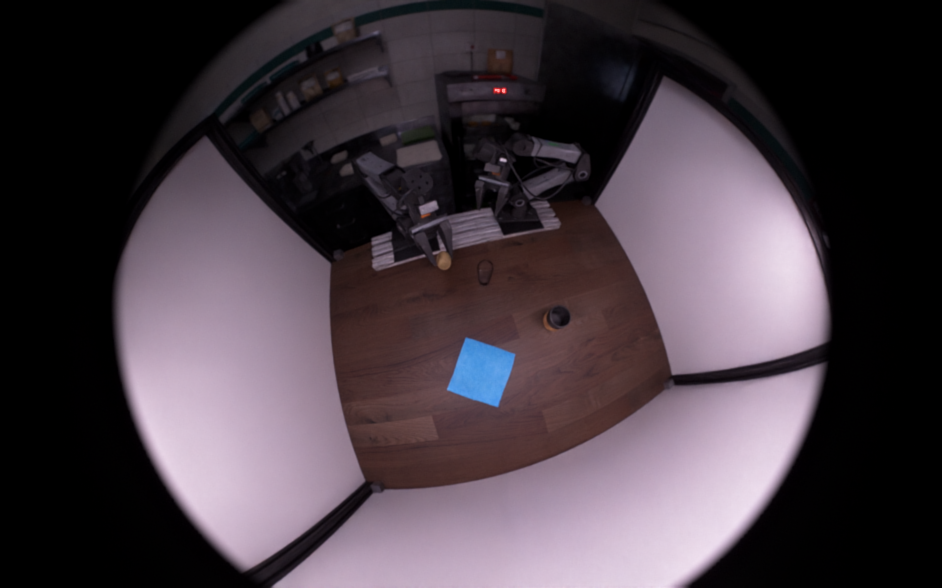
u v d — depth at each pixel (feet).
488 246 2.686
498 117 3.479
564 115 3.960
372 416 1.980
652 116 1.082
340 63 1.555
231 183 0.713
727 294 1.025
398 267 2.606
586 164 1.664
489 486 1.544
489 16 1.185
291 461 0.890
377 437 1.893
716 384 1.084
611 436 1.659
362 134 3.691
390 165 1.472
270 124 1.755
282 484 0.646
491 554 0.583
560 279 2.516
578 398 2.021
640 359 2.123
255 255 1.165
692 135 0.750
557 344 2.244
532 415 1.985
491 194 4.969
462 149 3.463
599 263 2.598
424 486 1.688
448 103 2.427
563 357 2.192
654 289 2.240
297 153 3.045
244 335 0.936
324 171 3.675
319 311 2.171
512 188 2.261
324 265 2.479
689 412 1.101
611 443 1.521
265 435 0.784
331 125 3.021
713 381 1.147
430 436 1.921
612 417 1.901
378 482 1.656
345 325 2.349
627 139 1.603
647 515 0.411
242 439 0.550
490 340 2.279
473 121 3.514
